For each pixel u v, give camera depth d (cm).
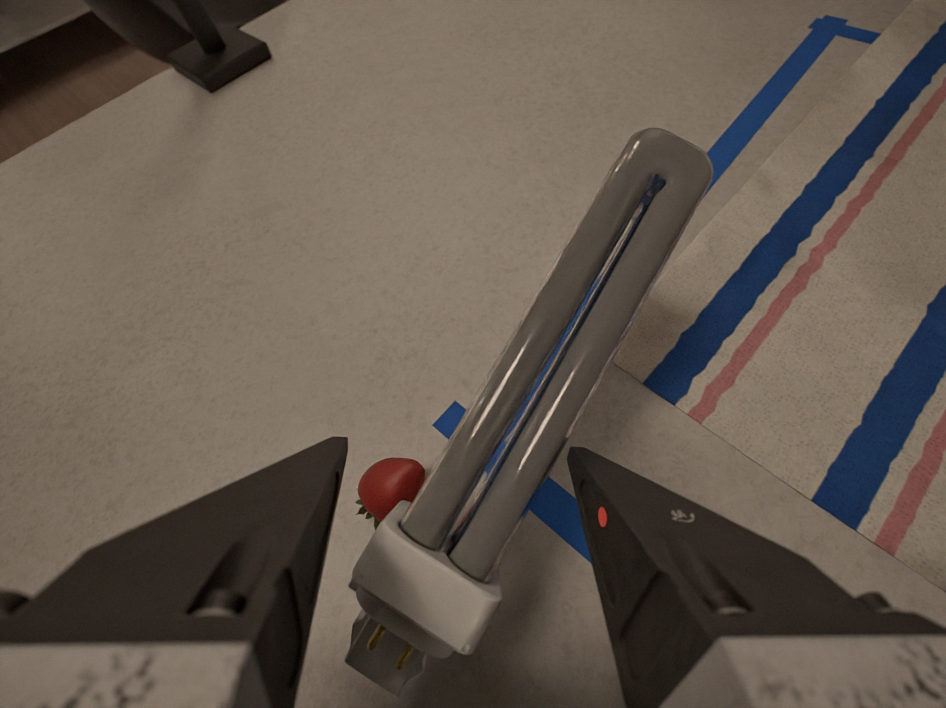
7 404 21.7
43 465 19.9
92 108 179.8
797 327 19.4
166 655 5.1
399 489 15.5
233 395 20.7
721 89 27.9
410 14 36.5
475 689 14.5
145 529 7.4
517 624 15.2
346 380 20.5
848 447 16.8
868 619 6.9
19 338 23.7
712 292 20.7
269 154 29.3
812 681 5.7
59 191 29.6
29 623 5.5
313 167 28.2
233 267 24.7
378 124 29.7
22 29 168.4
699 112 27.0
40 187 30.1
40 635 5.3
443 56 32.9
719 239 22.0
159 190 28.6
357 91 31.8
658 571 7.7
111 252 26.3
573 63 30.8
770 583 7.5
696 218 23.1
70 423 20.9
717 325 19.9
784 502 16.2
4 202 29.7
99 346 22.9
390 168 27.4
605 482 10.5
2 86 196.5
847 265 20.7
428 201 25.7
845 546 15.4
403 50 33.9
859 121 25.0
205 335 22.6
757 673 5.7
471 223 24.5
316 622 15.9
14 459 20.2
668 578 7.5
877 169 23.1
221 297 23.7
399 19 36.2
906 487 16.0
